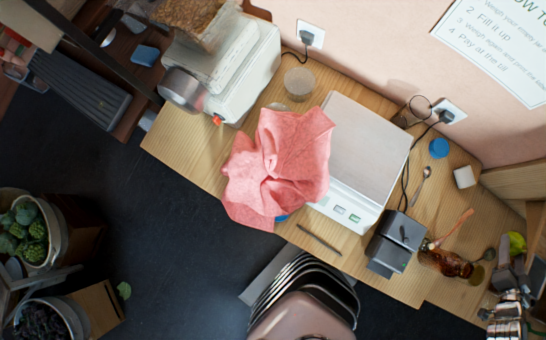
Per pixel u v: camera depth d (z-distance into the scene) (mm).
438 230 648
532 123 387
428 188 666
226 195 631
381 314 1437
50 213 1179
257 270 1538
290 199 631
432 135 685
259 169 577
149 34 763
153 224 1623
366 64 624
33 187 1751
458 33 349
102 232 1600
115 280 1588
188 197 1630
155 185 1658
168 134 743
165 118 751
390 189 593
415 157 681
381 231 610
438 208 656
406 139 606
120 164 1700
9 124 1887
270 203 635
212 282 1545
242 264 1549
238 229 1580
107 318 1374
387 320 1427
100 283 1489
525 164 494
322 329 691
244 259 1553
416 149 684
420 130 690
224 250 1569
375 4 418
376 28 480
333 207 638
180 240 1596
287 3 556
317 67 738
